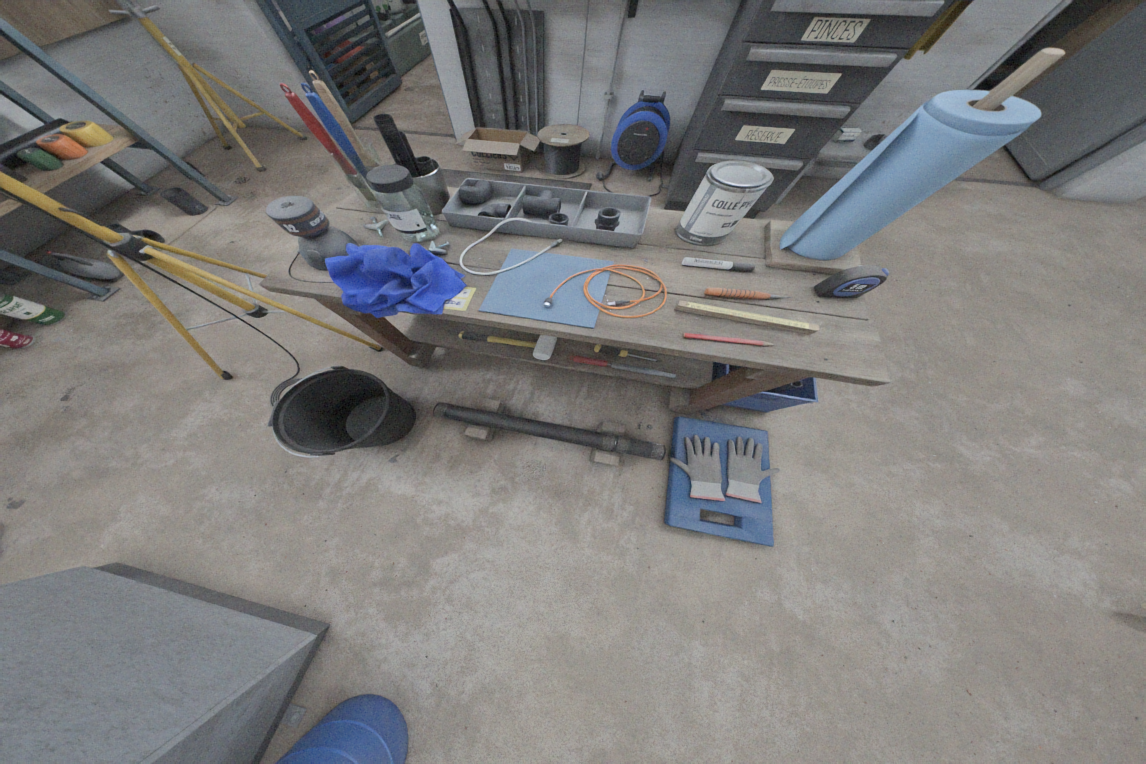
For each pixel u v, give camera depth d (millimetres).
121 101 1464
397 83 2068
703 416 928
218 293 795
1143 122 1300
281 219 460
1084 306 1097
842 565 741
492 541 780
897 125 1256
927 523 780
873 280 449
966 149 332
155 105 1567
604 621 698
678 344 465
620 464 865
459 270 550
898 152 367
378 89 1943
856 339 464
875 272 442
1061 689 631
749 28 790
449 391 985
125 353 1081
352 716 582
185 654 539
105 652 512
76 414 972
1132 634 670
